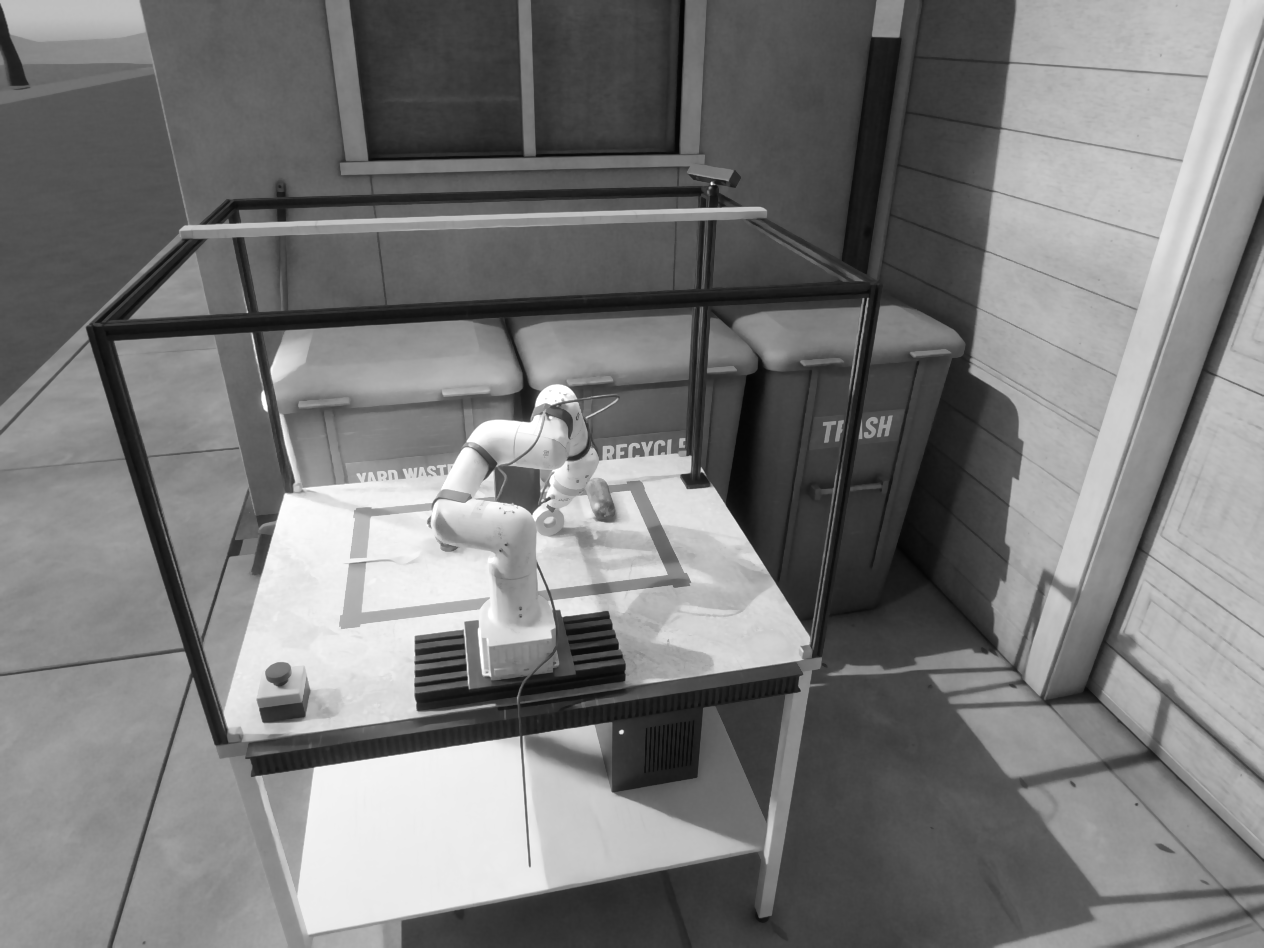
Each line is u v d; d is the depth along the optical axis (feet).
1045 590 8.051
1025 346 7.979
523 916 6.133
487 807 6.115
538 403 4.816
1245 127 5.672
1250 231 6.104
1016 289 8.017
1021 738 7.756
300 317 3.298
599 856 5.764
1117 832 6.833
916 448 8.356
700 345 6.127
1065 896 6.315
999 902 6.269
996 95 7.991
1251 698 6.539
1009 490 8.425
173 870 6.406
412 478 6.720
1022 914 6.182
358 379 6.596
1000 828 6.865
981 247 8.455
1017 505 8.328
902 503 8.701
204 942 5.900
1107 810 7.030
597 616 4.971
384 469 7.008
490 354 7.050
